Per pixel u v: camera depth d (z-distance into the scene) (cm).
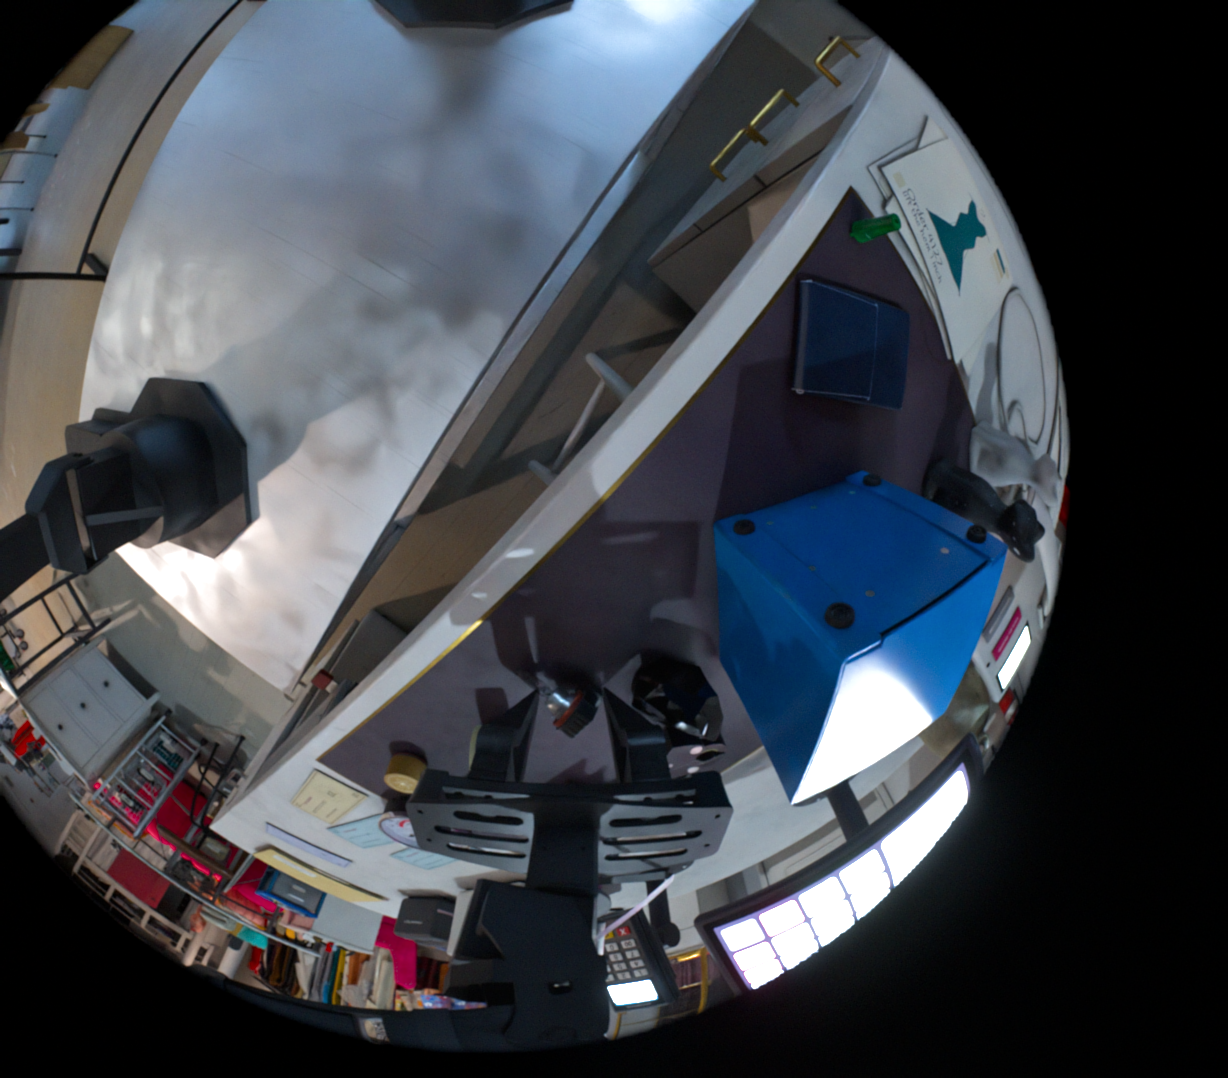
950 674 8.2
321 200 26.6
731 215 39.3
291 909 103.6
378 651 102.9
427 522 105.1
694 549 20.1
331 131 24.6
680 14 17.2
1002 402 12.8
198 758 176.4
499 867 13.2
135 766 135.3
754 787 26.6
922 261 12.5
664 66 19.8
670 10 17.2
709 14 16.5
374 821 34.3
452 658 24.2
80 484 21.5
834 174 12.8
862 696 8.8
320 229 27.3
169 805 175.6
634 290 82.0
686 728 18.0
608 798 13.3
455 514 103.4
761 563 14.6
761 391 17.2
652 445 18.8
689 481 19.0
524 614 22.5
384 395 30.8
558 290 71.9
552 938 6.3
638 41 19.3
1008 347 11.7
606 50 20.1
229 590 39.7
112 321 31.8
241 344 30.9
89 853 237.2
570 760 26.5
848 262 14.3
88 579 144.1
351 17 20.3
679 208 74.5
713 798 11.5
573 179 24.3
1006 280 9.4
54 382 111.4
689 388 17.7
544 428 94.0
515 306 27.7
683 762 22.9
